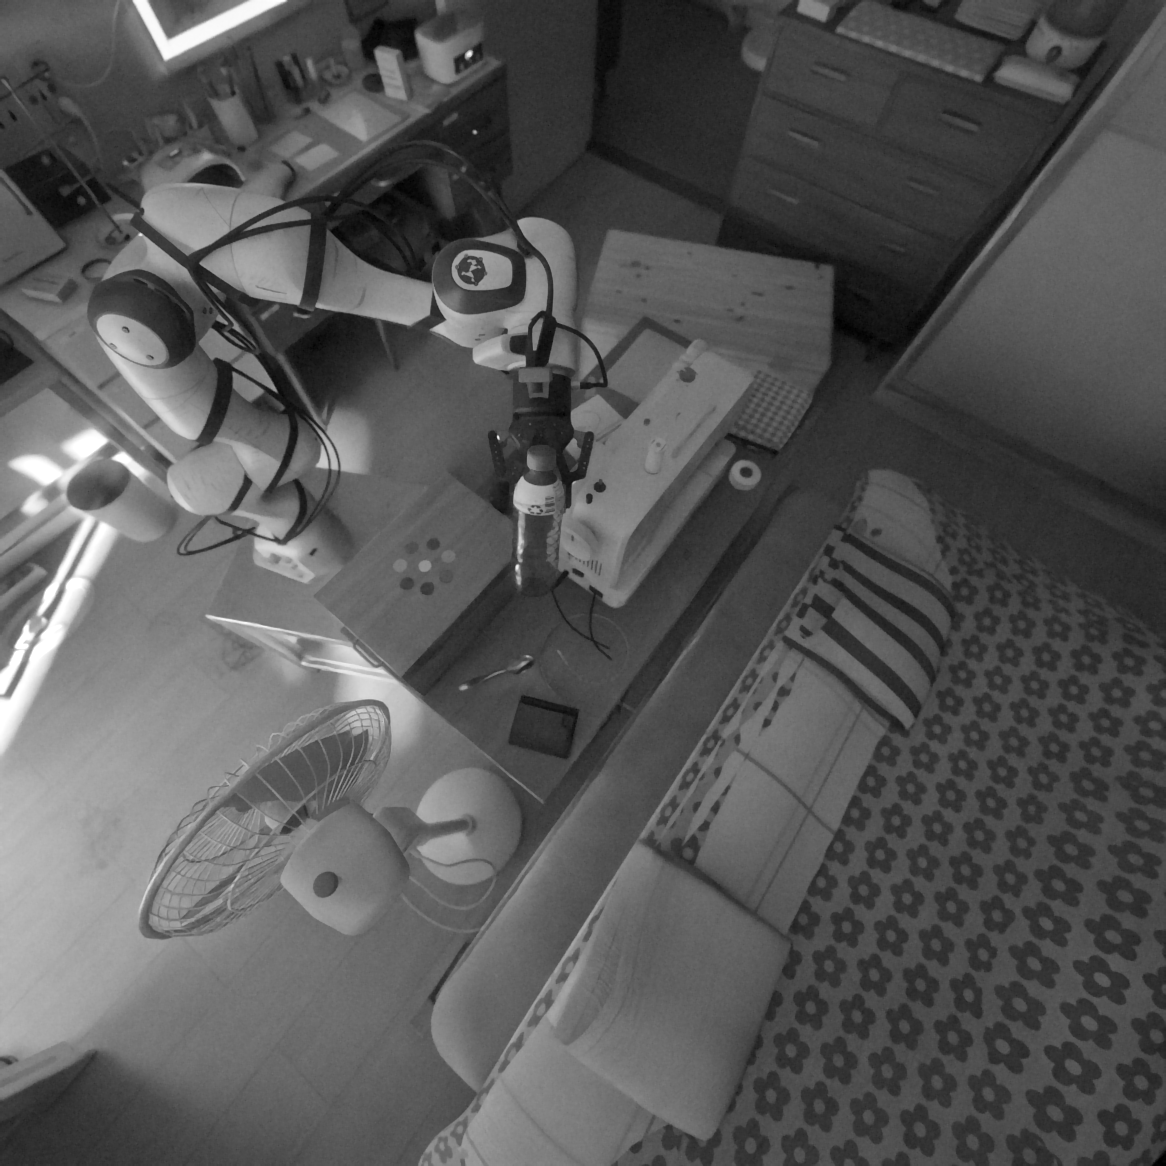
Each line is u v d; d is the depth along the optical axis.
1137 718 1.080
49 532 1.843
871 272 1.942
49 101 1.300
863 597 1.031
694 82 3.060
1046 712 1.105
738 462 1.123
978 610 1.185
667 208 2.618
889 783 1.040
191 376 0.778
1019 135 1.466
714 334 1.737
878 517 1.199
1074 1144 0.791
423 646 0.826
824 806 1.009
